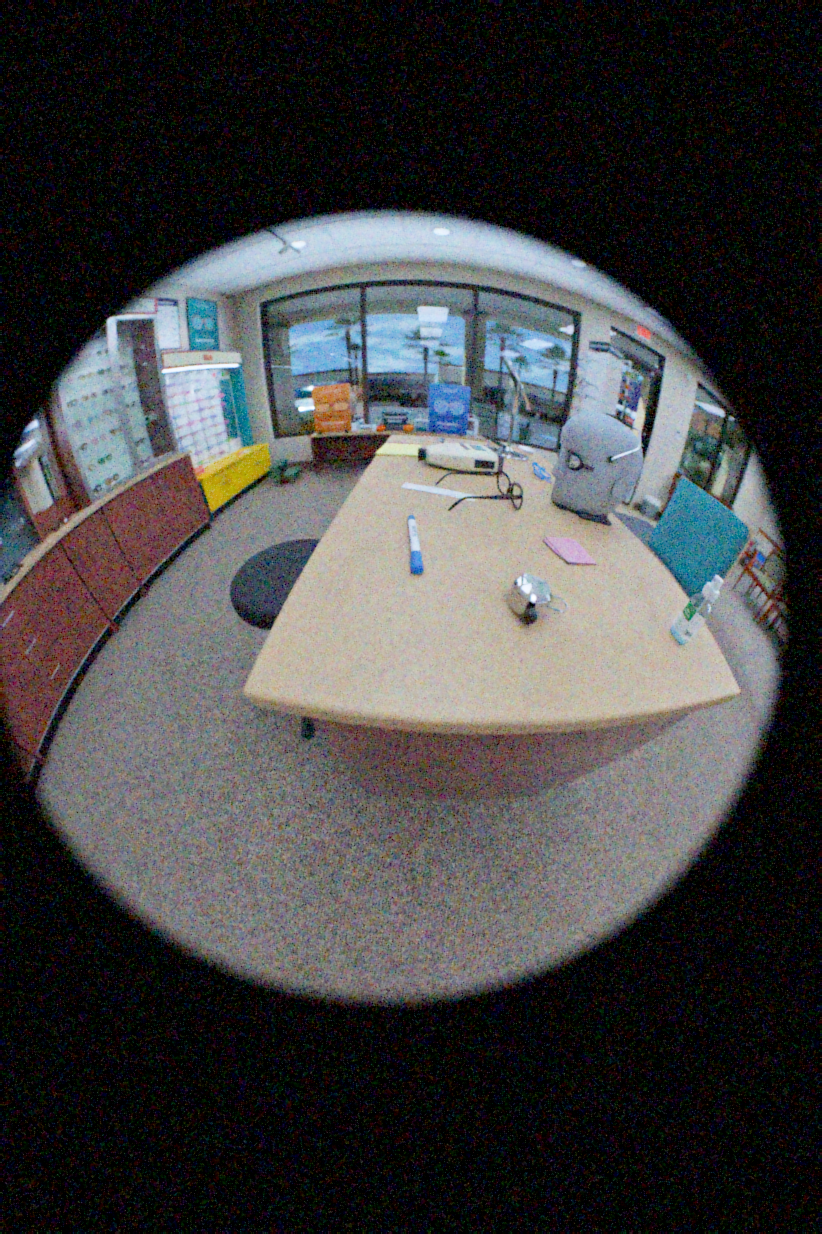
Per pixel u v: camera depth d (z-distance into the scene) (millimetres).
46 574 647
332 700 208
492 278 1238
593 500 432
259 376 2325
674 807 488
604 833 533
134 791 615
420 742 293
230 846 568
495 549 365
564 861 503
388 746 317
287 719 931
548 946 272
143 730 815
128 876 343
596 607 280
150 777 678
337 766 813
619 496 387
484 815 674
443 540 379
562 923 328
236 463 2316
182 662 1091
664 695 184
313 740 877
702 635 233
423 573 324
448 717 197
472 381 2278
